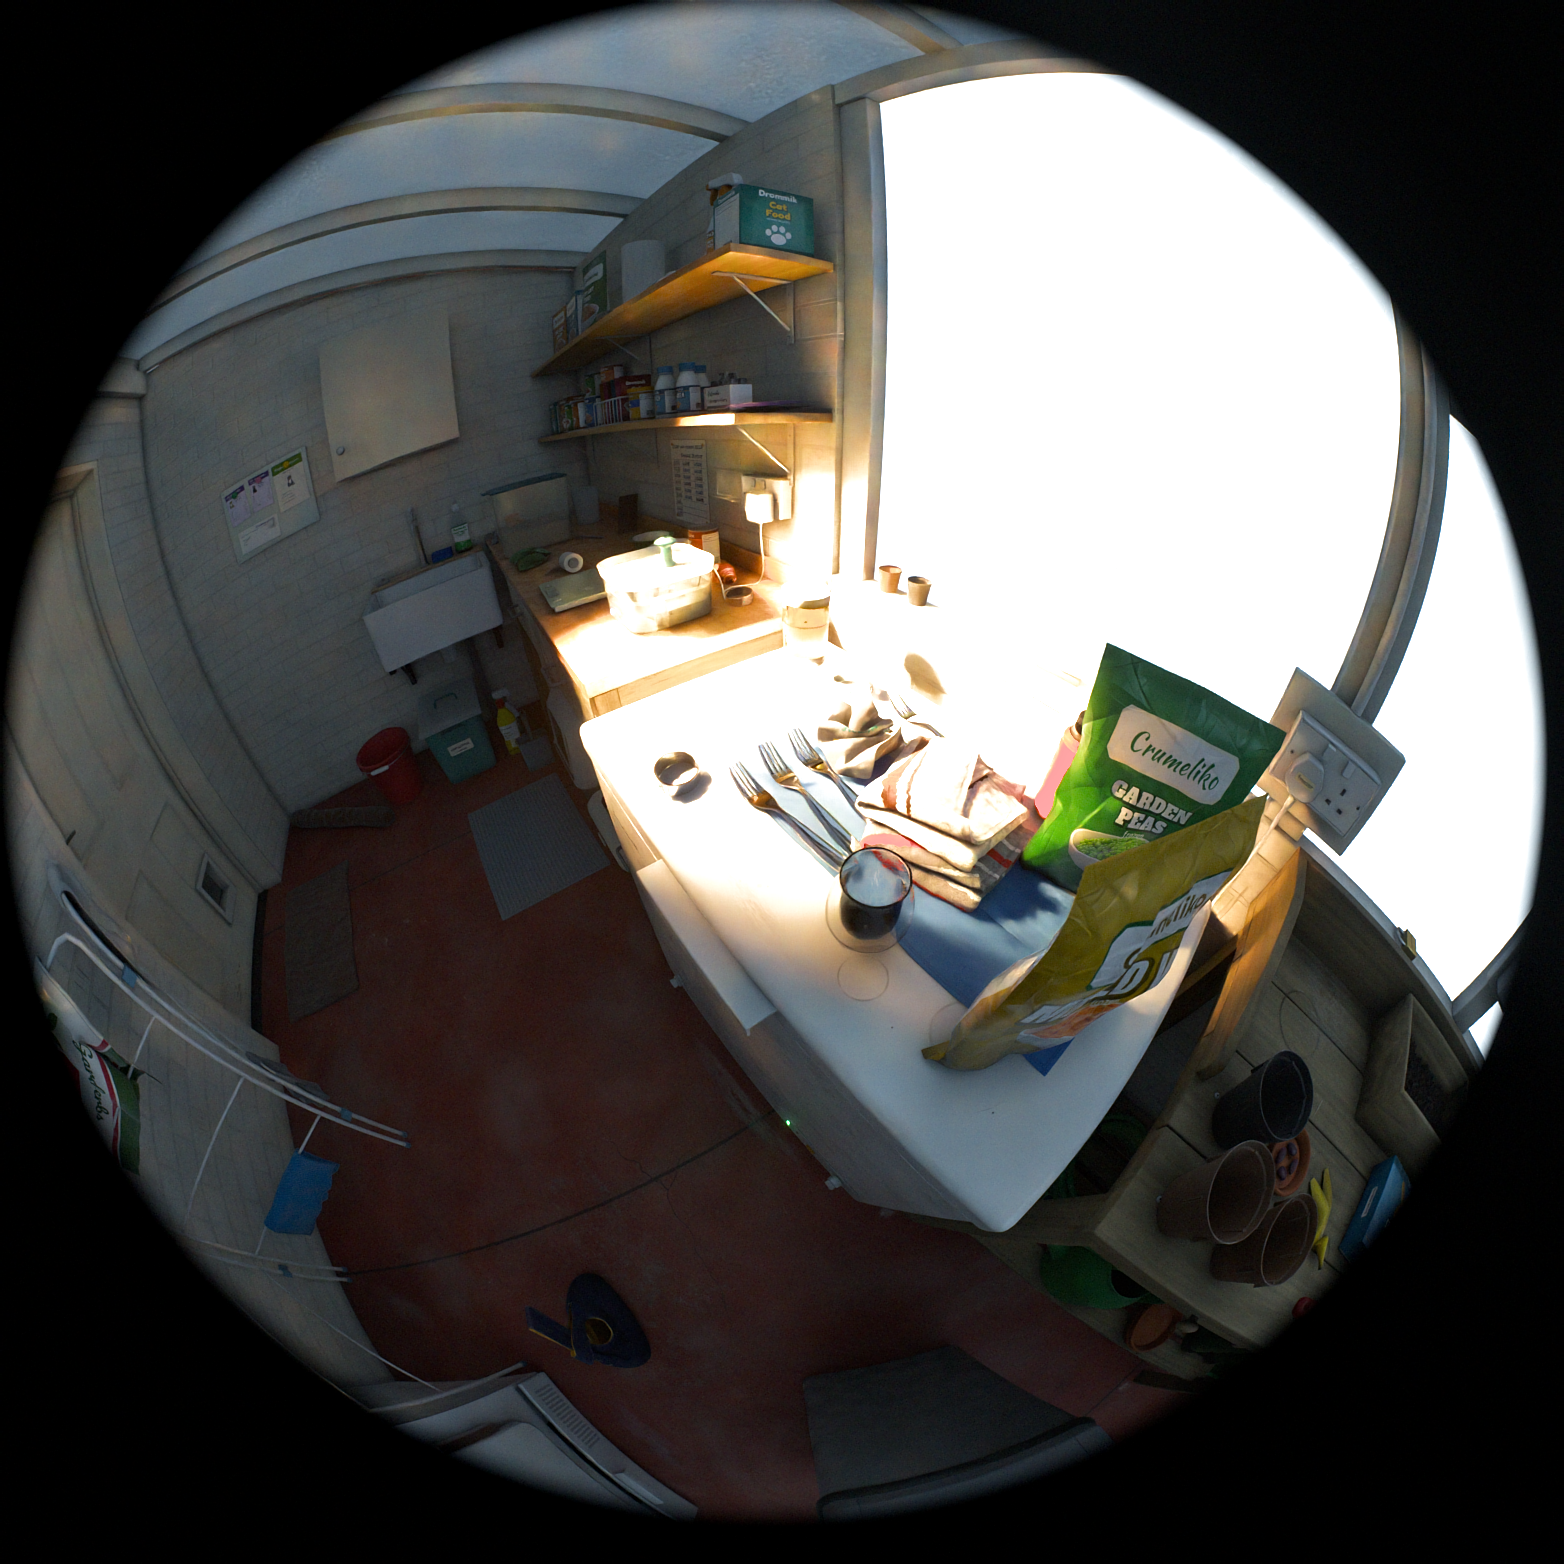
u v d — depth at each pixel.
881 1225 0.720
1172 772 0.325
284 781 1.538
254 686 1.262
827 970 0.420
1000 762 0.636
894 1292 0.574
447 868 1.499
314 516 1.148
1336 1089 0.169
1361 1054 0.176
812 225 0.462
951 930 0.444
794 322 0.663
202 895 0.840
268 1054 0.743
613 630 0.895
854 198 0.409
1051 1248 0.430
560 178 0.534
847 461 0.776
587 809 1.740
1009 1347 0.376
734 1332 0.503
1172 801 0.335
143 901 0.489
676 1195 0.787
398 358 0.898
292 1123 0.640
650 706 0.744
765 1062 0.655
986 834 0.478
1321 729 0.287
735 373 0.735
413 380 0.991
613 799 0.706
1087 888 0.180
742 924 0.459
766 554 1.076
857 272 0.519
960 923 0.449
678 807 0.580
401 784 1.679
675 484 1.270
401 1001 1.084
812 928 0.455
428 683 1.889
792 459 0.855
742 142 0.402
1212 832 0.196
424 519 1.502
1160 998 0.351
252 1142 0.422
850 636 0.966
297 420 0.869
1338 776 0.272
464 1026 1.066
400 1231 0.532
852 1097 0.342
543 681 1.746
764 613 0.932
